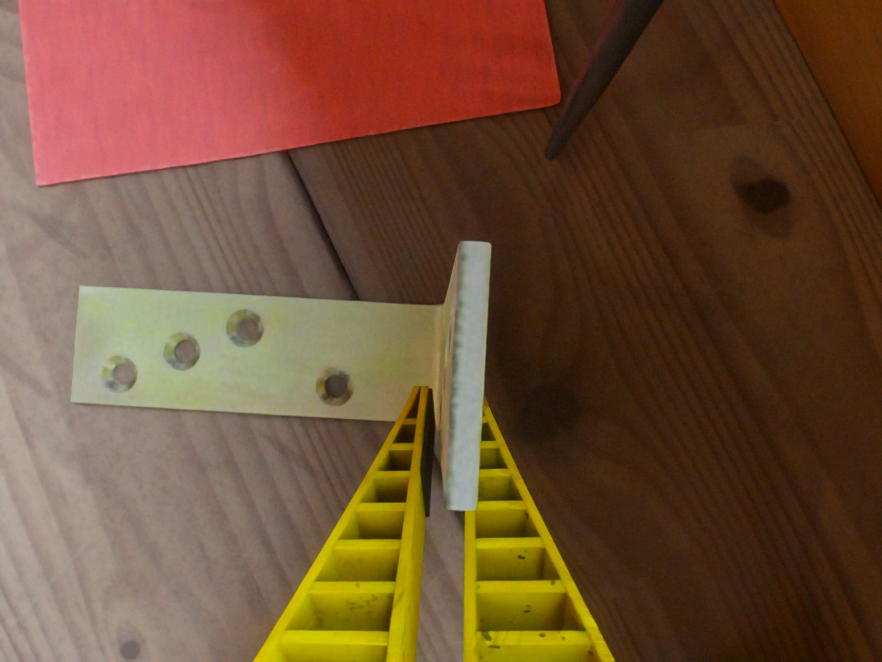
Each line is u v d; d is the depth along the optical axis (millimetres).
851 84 183
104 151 191
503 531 115
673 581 191
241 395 186
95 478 189
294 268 193
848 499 193
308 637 90
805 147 197
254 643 188
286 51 193
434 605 189
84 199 192
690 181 196
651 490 192
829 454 194
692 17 198
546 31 195
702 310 195
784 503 193
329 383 192
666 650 190
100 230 192
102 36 192
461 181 195
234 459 190
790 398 194
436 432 192
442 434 113
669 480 192
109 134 191
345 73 193
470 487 82
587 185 196
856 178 197
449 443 82
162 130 191
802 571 192
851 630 192
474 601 93
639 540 191
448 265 194
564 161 196
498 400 192
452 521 191
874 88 176
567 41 197
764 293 195
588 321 194
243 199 193
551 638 87
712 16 199
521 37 195
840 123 195
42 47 192
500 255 194
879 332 195
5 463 189
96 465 189
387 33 194
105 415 190
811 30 188
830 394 194
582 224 195
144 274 192
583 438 192
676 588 191
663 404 193
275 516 190
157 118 191
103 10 193
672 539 192
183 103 192
